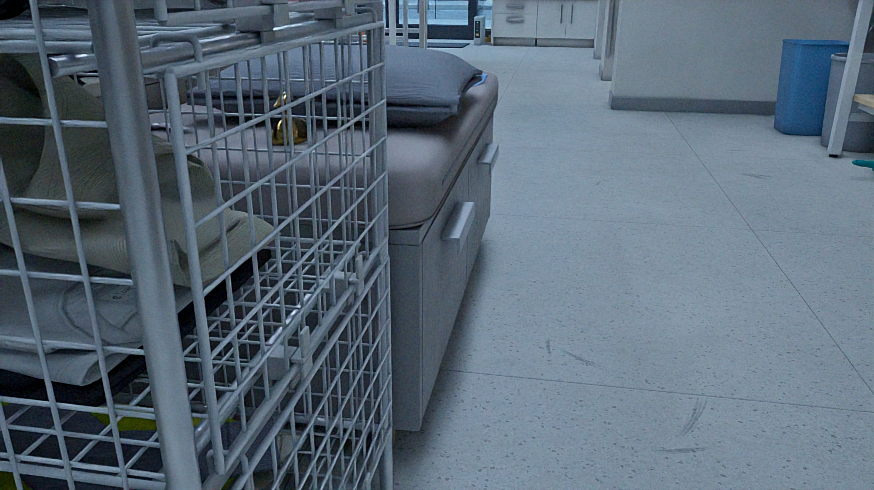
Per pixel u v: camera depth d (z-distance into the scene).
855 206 1.916
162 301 0.295
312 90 0.650
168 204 0.623
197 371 0.883
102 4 0.251
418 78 0.889
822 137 2.624
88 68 0.288
